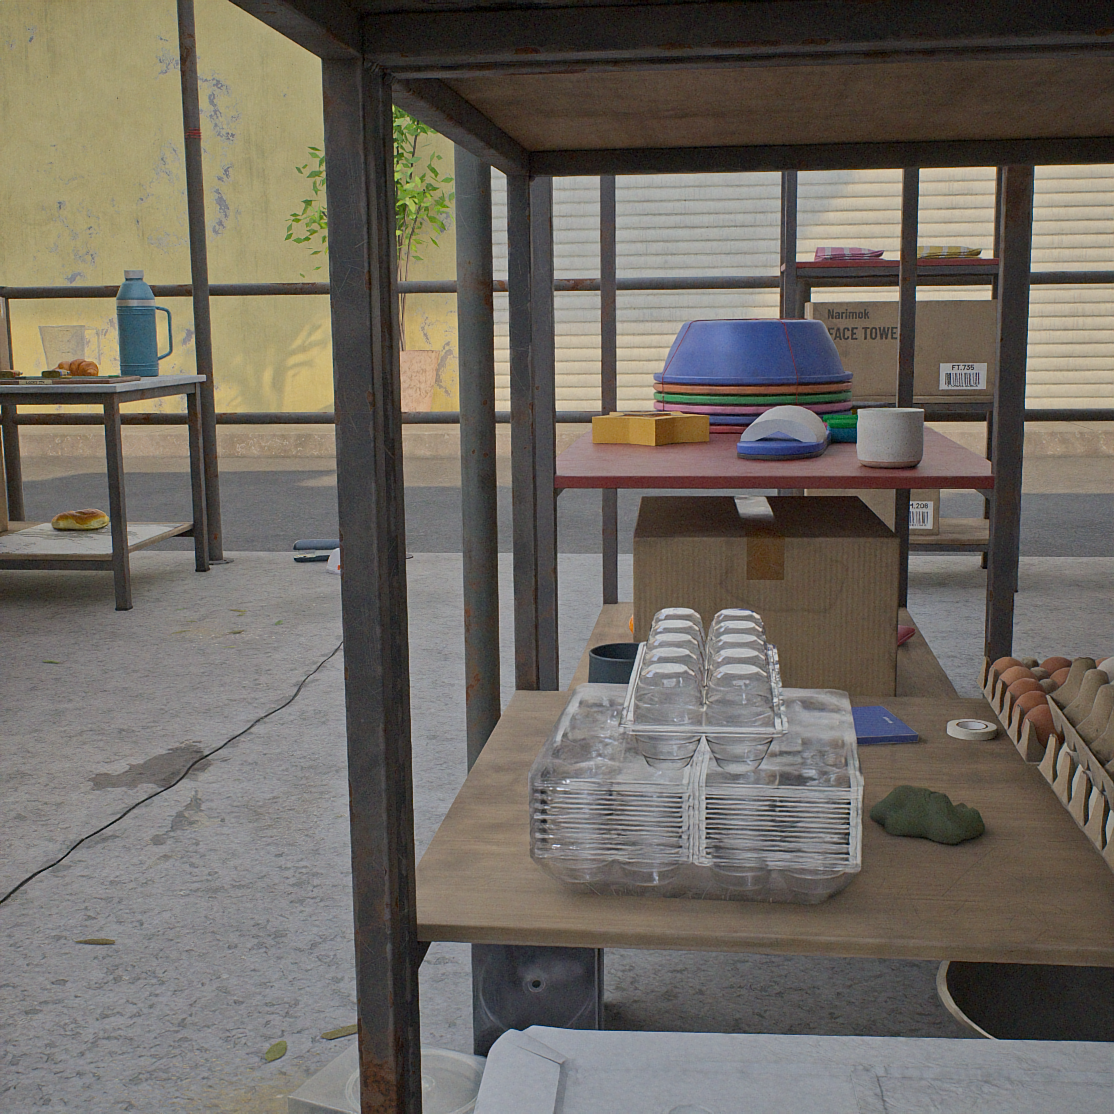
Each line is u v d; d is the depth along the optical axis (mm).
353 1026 1488
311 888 1853
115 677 2963
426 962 1637
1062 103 1233
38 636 3359
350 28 810
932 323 3693
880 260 3645
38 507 5712
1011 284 1686
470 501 1921
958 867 1098
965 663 2995
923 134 1437
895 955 974
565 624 3420
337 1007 1532
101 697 2807
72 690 2863
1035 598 3661
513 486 1601
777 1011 1512
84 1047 1454
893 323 3702
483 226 1864
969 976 1401
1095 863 1103
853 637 1880
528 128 1354
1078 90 1161
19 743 2507
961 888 1058
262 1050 1444
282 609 3637
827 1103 713
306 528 5052
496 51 829
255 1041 1462
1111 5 788
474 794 1280
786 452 1937
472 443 1907
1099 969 1450
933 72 1065
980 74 1076
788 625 1884
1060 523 4955
